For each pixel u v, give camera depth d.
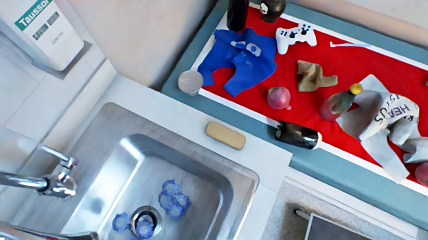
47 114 0.500
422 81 0.854
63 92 0.515
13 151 0.461
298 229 1.315
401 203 0.704
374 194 0.715
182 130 0.591
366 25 0.979
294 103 0.830
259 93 0.847
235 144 0.540
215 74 0.879
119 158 0.607
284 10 0.907
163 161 0.714
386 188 0.721
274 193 0.532
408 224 1.098
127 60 0.697
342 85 0.852
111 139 0.583
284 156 0.562
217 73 0.880
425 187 0.719
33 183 0.425
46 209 0.525
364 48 0.911
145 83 0.859
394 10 0.867
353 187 0.727
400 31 0.934
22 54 0.391
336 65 0.885
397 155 0.756
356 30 0.946
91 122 0.599
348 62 0.888
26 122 0.461
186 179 0.693
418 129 0.787
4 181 0.366
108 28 0.569
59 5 0.421
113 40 0.604
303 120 0.806
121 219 0.642
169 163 0.711
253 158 0.562
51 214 0.521
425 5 0.804
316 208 1.353
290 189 1.394
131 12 0.621
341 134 0.785
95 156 0.568
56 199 0.533
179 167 0.705
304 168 0.761
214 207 0.664
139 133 0.589
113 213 0.662
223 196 0.664
